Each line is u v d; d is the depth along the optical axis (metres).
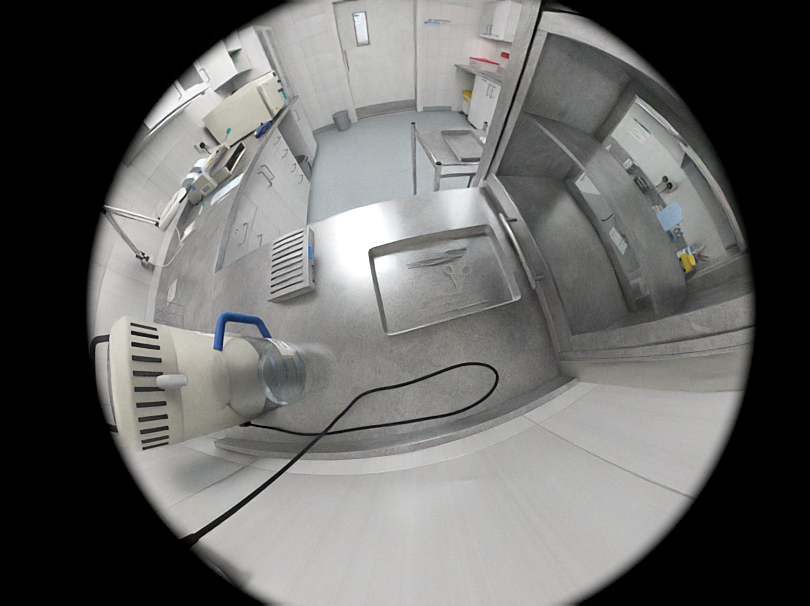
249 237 0.670
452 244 0.435
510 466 0.170
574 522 0.054
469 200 0.471
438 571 0.051
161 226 0.220
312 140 1.541
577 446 0.145
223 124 0.475
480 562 0.053
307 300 0.403
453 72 1.375
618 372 0.207
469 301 0.404
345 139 1.852
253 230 0.696
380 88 1.584
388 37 0.753
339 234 0.443
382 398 0.358
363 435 0.338
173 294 0.405
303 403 0.349
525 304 0.405
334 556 0.062
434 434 0.302
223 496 0.090
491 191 0.482
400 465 0.240
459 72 1.358
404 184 1.595
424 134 0.631
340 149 1.786
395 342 0.384
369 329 0.390
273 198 0.876
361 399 0.356
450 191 0.478
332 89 1.315
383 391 0.361
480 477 0.169
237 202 0.535
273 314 0.394
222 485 0.113
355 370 0.370
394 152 1.734
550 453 0.160
